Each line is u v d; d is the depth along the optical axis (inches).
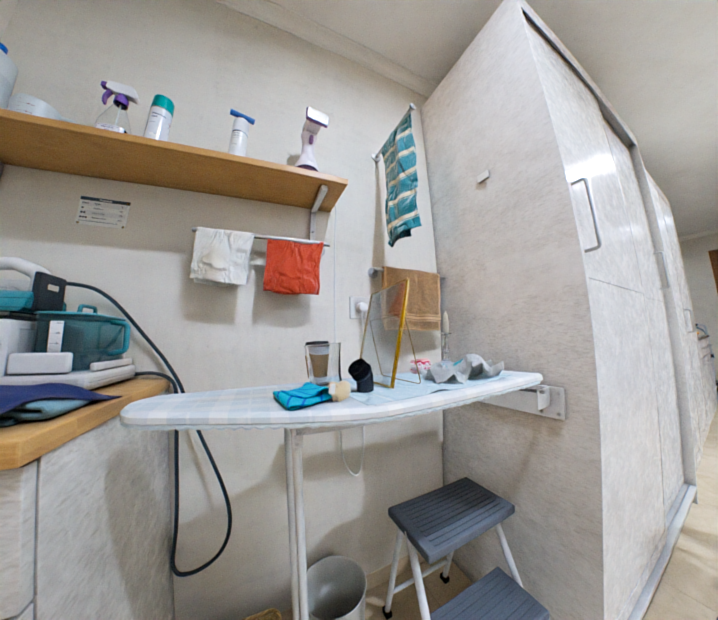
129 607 13.93
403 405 15.62
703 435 57.65
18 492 7.78
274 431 28.96
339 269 35.71
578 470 21.26
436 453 39.19
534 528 24.40
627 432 25.07
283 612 25.72
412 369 28.75
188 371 25.68
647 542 25.85
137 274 24.42
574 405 22.29
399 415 15.35
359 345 35.60
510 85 28.95
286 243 29.68
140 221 25.03
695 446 50.47
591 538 19.45
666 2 31.50
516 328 29.09
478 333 34.71
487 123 32.76
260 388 20.64
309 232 34.03
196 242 24.91
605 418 22.30
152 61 26.93
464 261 37.63
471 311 36.11
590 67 42.87
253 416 13.29
